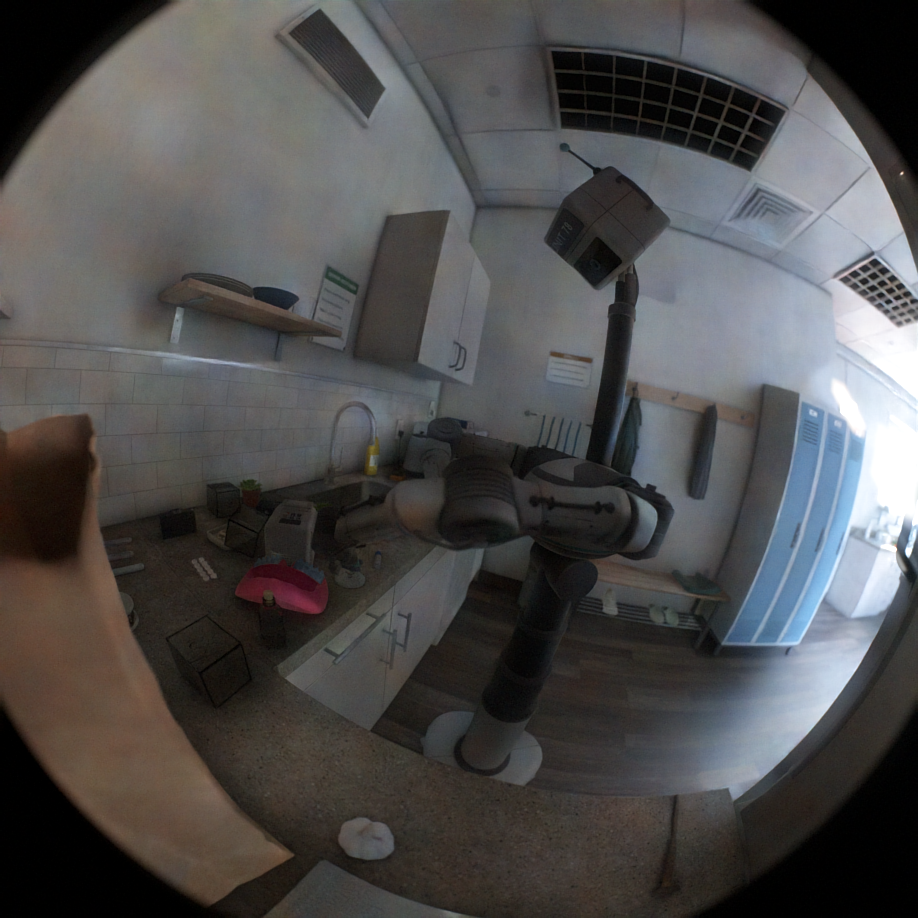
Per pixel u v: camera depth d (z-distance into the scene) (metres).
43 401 0.224
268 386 0.886
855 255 0.605
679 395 1.759
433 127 1.223
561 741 0.899
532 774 0.593
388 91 0.776
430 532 0.328
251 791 0.126
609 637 1.687
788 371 1.437
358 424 1.427
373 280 1.229
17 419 0.158
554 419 1.986
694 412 1.747
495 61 0.698
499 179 1.716
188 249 0.486
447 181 1.587
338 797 0.161
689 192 1.209
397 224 1.180
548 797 0.187
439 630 1.435
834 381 1.244
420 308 1.166
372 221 1.121
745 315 1.537
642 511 0.322
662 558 1.857
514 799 0.188
